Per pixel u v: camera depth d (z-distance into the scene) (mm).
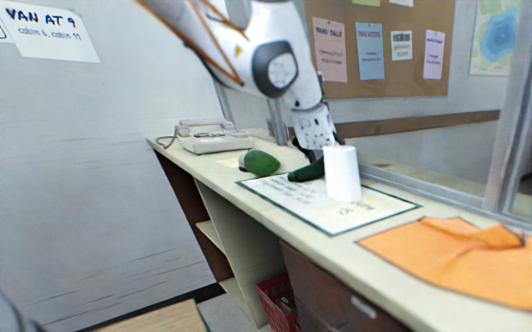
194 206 1613
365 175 853
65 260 1390
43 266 1349
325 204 675
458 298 393
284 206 661
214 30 554
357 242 519
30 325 391
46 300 1408
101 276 1508
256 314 1499
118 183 1393
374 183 825
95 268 1477
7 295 1314
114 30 1182
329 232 554
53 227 1315
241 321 1769
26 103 1120
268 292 1458
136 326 604
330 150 636
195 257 1768
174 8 485
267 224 635
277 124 1182
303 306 707
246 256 1324
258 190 751
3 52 1040
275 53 547
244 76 559
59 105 1174
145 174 1444
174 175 1492
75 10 1100
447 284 417
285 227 573
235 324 1747
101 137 1290
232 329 1712
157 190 1503
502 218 597
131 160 1387
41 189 1241
